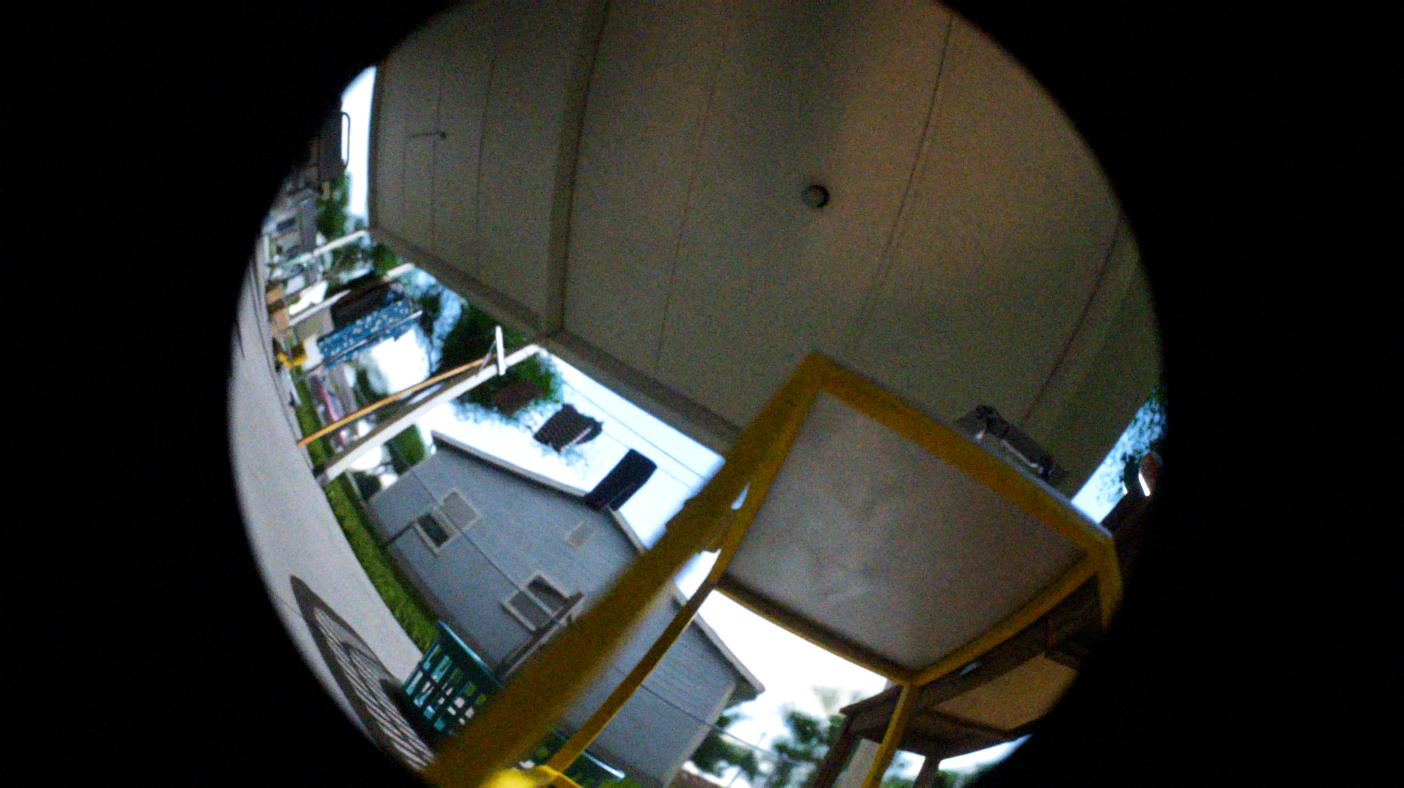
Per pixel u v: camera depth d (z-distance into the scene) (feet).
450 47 7.994
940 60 3.620
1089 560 1.010
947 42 3.319
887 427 1.440
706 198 7.171
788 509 1.905
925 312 6.041
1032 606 1.277
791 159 5.982
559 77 7.126
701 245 7.737
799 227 6.558
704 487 0.887
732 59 5.370
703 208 7.310
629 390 9.863
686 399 9.854
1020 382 5.470
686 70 5.872
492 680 2.015
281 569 1.310
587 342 10.842
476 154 9.786
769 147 6.053
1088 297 4.033
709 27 5.122
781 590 2.243
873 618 1.955
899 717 1.737
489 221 10.830
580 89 6.847
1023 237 4.418
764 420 1.105
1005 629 1.388
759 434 1.057
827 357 1.459
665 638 2.072
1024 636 1.723
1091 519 1.032
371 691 1.405
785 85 5.258
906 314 6.254
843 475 1.647
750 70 5.363
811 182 6.027
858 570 1.848
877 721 2.801
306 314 9.386
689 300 8.514
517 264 10.984
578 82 6.661
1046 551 1.198
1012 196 4.212
